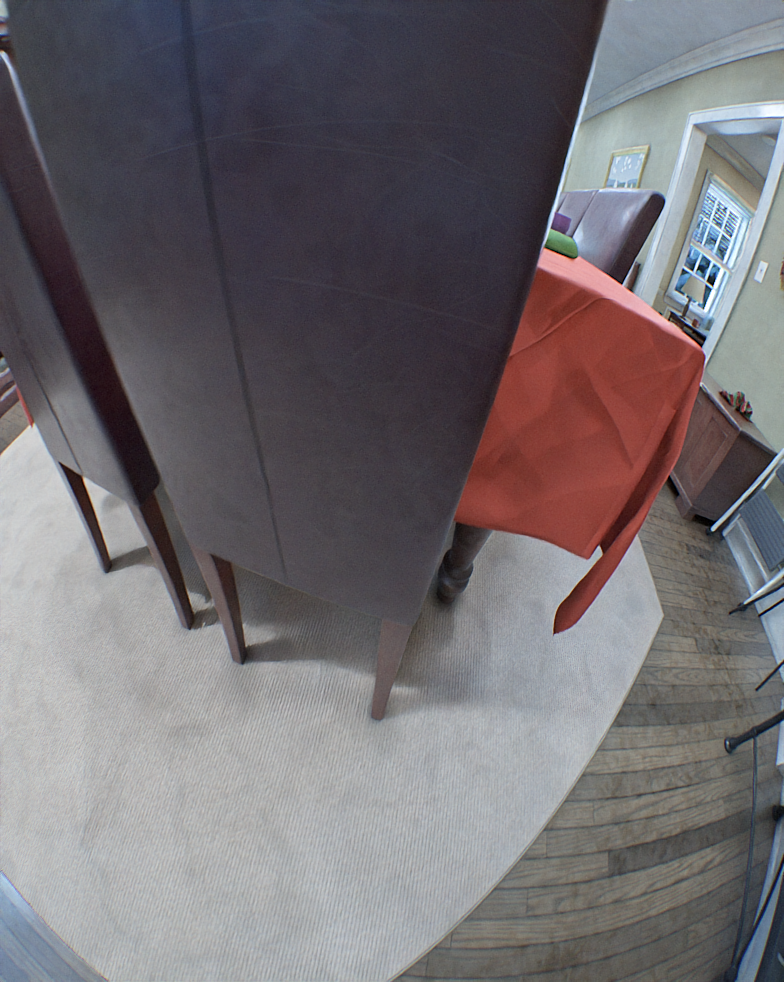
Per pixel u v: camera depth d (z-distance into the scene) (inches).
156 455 13.98
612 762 24.55
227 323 8.34
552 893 17.07
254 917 14.24
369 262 6.50
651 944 11.99
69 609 25.07
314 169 5.24
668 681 30.32
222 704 24.49
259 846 17.89
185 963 10.26
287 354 8.71
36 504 31.64
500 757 25.01
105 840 13.92
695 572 42.98
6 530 27.49
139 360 10.06
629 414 12.46
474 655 31.46
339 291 7.13
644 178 85.65
